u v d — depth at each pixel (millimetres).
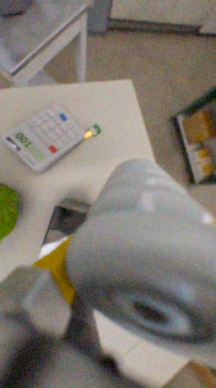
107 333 228
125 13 990
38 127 198
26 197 204
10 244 195
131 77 1132
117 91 262
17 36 310
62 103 229
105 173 245
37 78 673
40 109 218
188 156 1163
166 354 259
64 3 349
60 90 229
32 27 321
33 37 320
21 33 313
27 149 190
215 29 1376
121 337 235
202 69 1400
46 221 211
